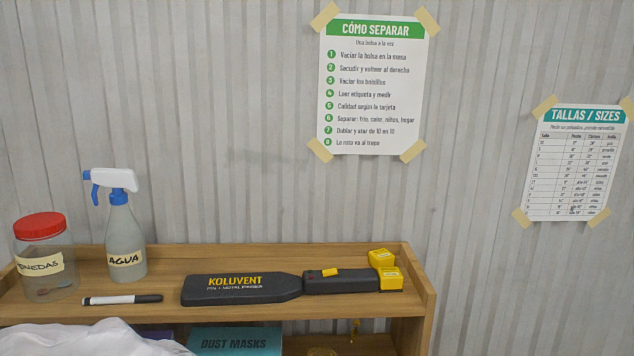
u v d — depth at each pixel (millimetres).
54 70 817
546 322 1126
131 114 859
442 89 899
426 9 830
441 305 1087
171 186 918
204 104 865
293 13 810
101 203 907
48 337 672
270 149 910
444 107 904
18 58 804
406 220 983
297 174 931
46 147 852
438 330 1111
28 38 782
